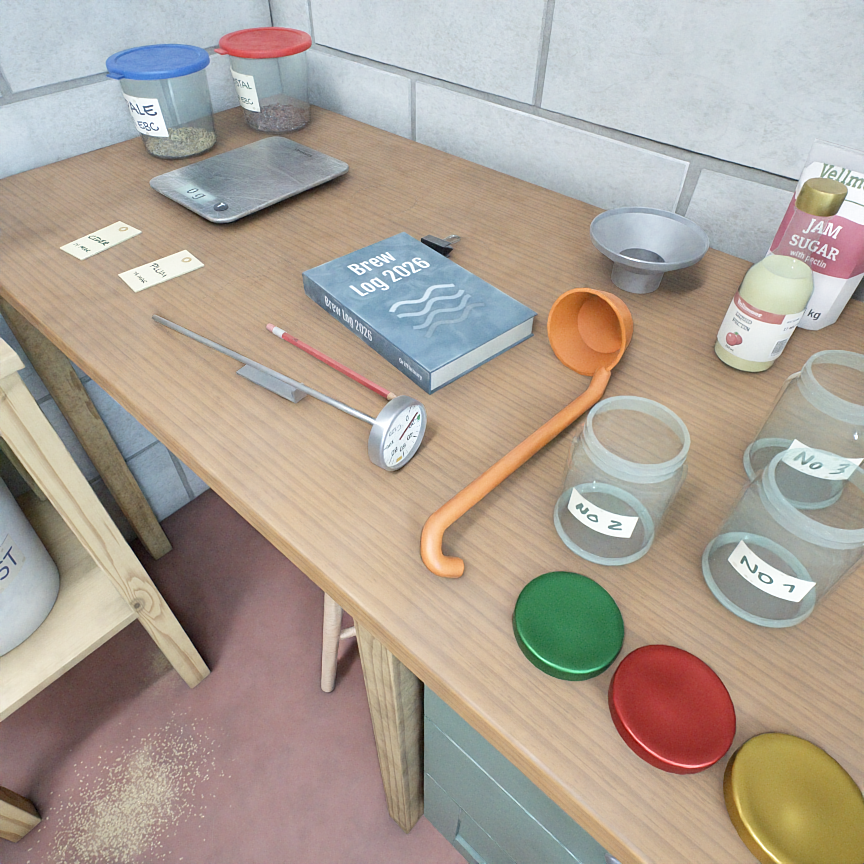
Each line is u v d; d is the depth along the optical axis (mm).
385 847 977
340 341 580
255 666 1180
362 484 458
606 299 502
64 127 875
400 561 412
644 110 701
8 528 802
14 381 614
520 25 745
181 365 554
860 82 558
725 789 315
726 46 613
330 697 1141
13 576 820
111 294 633
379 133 949
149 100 807
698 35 624
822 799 304
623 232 660
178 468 1376
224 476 463
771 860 288
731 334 538
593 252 700
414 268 623
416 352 527
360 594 394
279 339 582
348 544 421
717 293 642
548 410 516
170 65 801
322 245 706
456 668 361
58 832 988
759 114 626
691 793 316
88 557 985
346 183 823
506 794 553
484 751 527
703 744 321
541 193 806
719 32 611
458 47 819
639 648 358
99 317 604
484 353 553
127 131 941
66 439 1122
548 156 817
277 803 1019
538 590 384
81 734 1092
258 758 1067
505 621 382
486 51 794
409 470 468
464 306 577
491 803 607
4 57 785
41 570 887
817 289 572
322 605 1271
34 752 1071
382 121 985
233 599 1280
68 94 858
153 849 973
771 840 291
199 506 1448
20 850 971
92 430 1058
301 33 910
